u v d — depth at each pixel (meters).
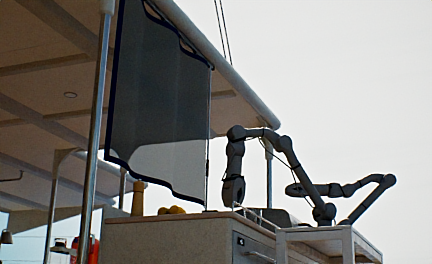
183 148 3.240
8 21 3.243
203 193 3.312
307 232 2.441
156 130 2.922
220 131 4.887
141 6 2.888
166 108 3.003
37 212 8.011
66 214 7.831
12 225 8.096
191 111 3.347
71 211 7.817
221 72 3.778
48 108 4.470
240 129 2.570
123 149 2.588
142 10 2.913
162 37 3.087
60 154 5.424
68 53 3.595
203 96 3.452
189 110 3.338
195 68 3.445
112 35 3.370
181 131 3.251
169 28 3.139
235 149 2.541
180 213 2.394
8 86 4.089
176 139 3.183
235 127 2.567
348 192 3.034
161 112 2.970
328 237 2.402
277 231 2.487
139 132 2.831
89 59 3.607
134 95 2.746
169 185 2.936
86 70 3.819
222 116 4.558
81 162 5.835
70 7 3.092
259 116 4.540
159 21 3.097
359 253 3.025
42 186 6.802
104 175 6.287
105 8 2.604
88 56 3.583
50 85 4.059
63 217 7.833
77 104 4.381
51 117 4.589
